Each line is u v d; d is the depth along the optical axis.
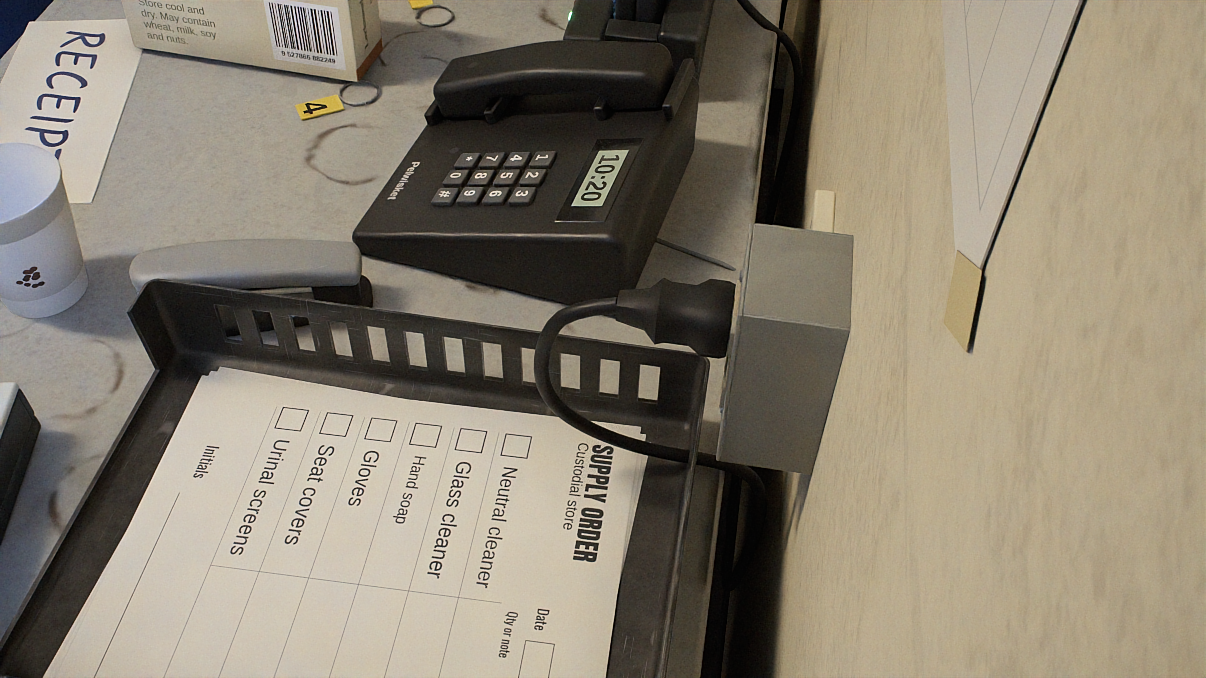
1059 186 0.197
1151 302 0.147
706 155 0.875
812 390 0.514
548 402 0.606
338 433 0.684
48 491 0.660
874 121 0.500
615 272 0.725
